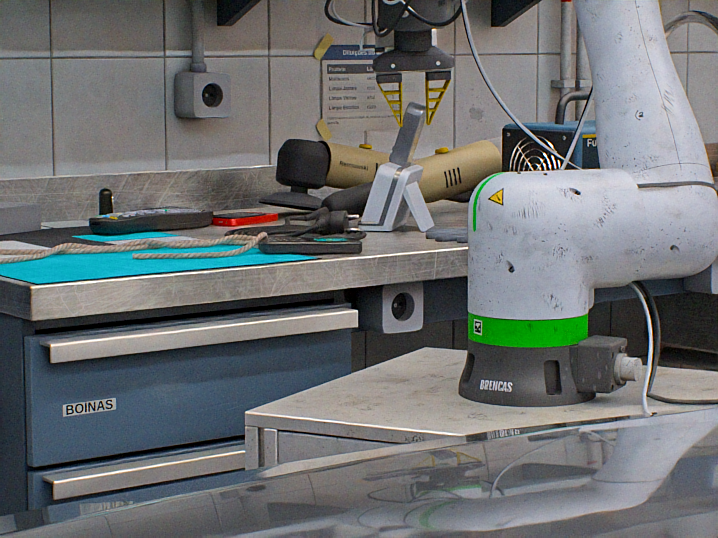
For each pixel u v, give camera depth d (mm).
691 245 2051
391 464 547
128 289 2133
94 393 2140
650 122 2079
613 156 2095
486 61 3291
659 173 2059
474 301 2018
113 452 2164
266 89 3012
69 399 2121
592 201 1998
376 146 3161
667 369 2208
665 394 2053
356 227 2696
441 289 2547
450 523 473
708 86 3645
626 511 479
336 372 2351
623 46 2122
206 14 2929
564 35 3356
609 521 469
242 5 2873
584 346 1990
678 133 2078
